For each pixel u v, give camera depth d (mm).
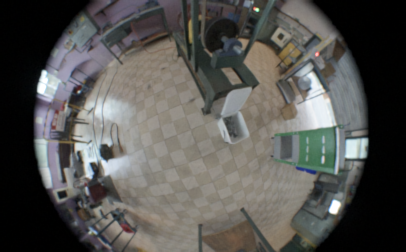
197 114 770
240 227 379
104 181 520
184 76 849
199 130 744
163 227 486
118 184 563
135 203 537
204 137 735
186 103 785
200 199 620
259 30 166
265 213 554
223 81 372
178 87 817
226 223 544
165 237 425
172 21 773
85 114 681
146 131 718
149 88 807
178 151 703
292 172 681
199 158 700
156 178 639
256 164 704
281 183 652
